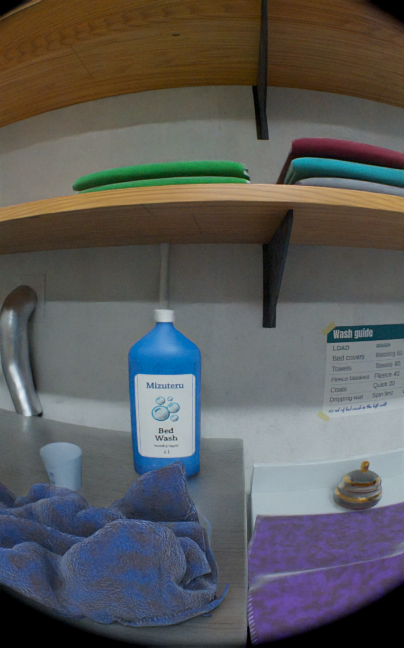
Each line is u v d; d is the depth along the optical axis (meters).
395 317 0.633
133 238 0.613
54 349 0.719
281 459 0.663
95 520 0.234
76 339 0.712
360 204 0.357
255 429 0.670
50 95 0.641
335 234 0.530
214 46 0.509
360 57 0.460
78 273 0.711
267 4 0.356
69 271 0.713
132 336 0.697
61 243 0.634
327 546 0.409
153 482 0.266
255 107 0.661
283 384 0.663
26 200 0.728
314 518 0.511
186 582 0.190
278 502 0.600
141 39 0.476
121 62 0.554
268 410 0.667
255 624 0.239
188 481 0.449
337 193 0.360
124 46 0.495
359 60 0.472
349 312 0.646
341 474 0.629
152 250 0.691
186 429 0.457
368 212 0.373
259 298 0.668
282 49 0.497
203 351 0.681
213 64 0.579
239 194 0.374
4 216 0.411
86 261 0.708
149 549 0.175
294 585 0.296
